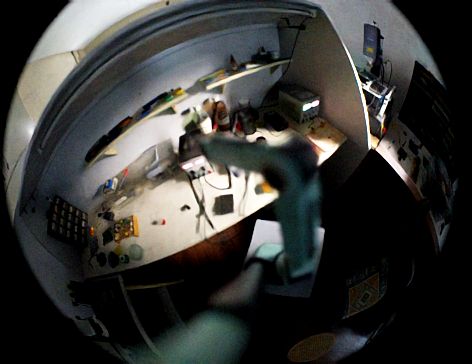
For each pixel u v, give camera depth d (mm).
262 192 568
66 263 293
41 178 313
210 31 458
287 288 399
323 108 678
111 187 600
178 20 217
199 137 638
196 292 875
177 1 1413
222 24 410
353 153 615
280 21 491
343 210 911
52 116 155
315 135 662
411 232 225
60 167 425
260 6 247
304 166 122
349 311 242
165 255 484
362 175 617
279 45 647
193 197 631
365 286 302
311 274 214
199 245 1160
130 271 938
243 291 95
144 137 690
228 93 764
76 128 410
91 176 616
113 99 467
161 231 557
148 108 528
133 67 433
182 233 535
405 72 294
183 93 526
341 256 769
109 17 753
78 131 427
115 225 574
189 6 191
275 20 475
